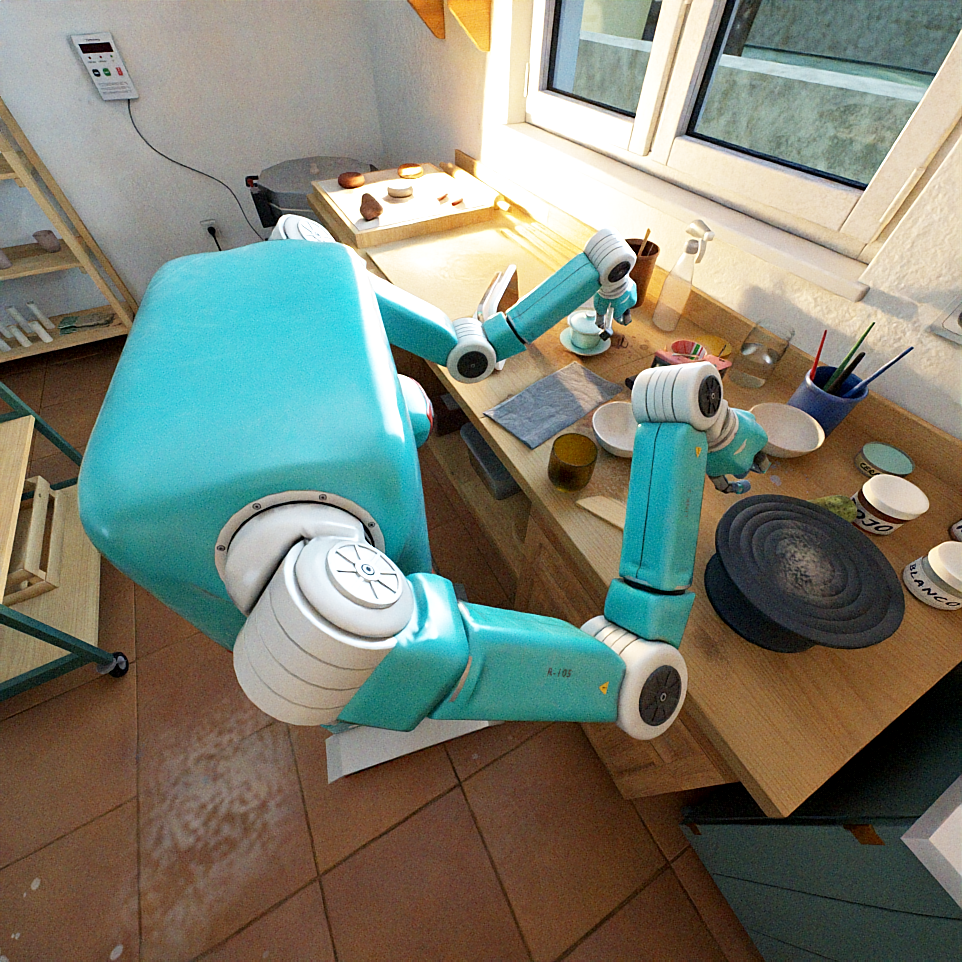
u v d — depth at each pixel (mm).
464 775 1214
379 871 1088
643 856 1107
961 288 697
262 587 289
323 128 2440
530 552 1046
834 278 824
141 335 386
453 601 326
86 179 2145
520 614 394
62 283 2367
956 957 500
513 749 1255
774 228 961
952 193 670
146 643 1444
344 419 322
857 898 616
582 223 1351
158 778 1211
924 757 617
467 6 1367
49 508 1536
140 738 1272
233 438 307
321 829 1140
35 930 1025
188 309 410
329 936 1020
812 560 565
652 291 1201
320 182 1659
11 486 1210
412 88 2045
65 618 1297
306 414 322
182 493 288
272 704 257
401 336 719
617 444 835
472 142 1764
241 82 2168
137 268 2473
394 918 1037
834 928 685
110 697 1342
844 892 635
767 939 884
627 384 914
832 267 843
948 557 606
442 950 1005
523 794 1186
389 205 1509
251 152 2363
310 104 2345
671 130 1070
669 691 408
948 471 773
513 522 1521
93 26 1851
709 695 561
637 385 448
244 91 2194
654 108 1089
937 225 696
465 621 320
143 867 1097
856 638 501
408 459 338
